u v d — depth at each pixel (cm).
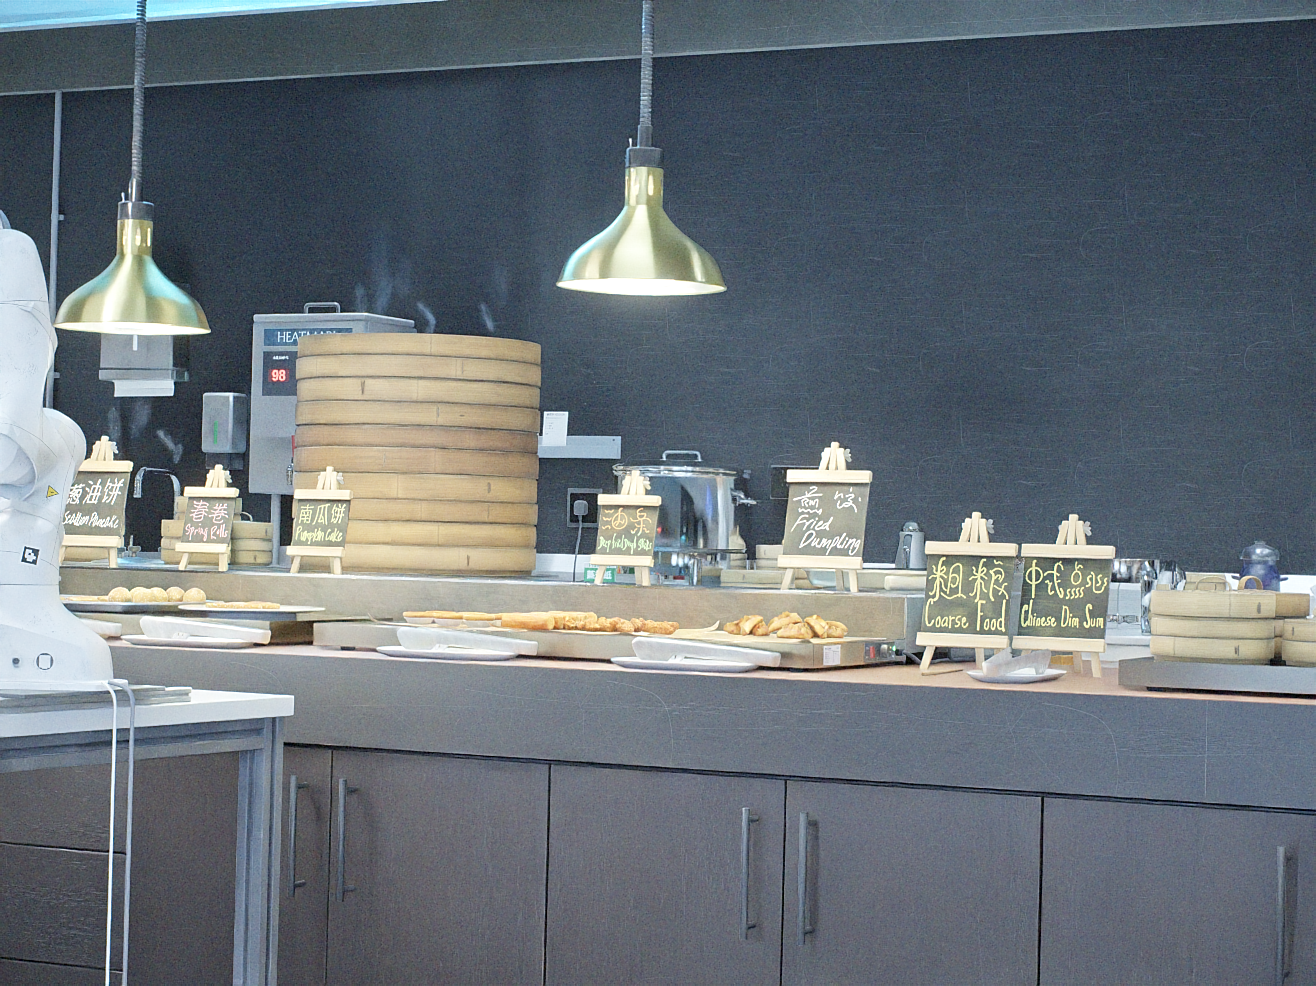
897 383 744.0
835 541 475.7
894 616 465.5
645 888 420.1
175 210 848.5
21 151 875.0
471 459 561.2
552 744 426.1
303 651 457.9
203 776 455.9
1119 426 717.0
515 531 570.1
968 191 736.8
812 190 756.4
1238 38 706.3
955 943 398.4
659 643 427.4
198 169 845.3
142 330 523.3
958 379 736.5
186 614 495.6
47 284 869.1
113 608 490.9
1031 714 392.8
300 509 524.9
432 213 808.7
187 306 503.1
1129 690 399.6
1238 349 704.0
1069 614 442.9
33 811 470.8
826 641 441.9
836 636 456.4
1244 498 702.2
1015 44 732.2
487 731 431.1
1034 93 729.6
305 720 445.8
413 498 557.6
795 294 757.8
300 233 828.5
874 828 404.3
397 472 558.3
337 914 443.8
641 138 463.3
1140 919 386.6
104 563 587.8
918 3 739.7
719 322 767.5
